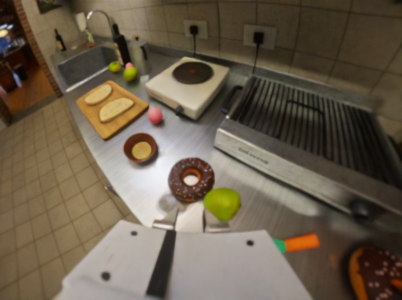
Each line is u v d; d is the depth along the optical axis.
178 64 0.613
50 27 2.065
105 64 1.519
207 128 0.368
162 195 0.239
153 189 0.256
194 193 0.201
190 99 0.412
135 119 0.469
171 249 0.051
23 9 1.728
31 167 1.148
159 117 0.411
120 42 0.765
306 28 0.264
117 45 0.768
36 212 0.695
